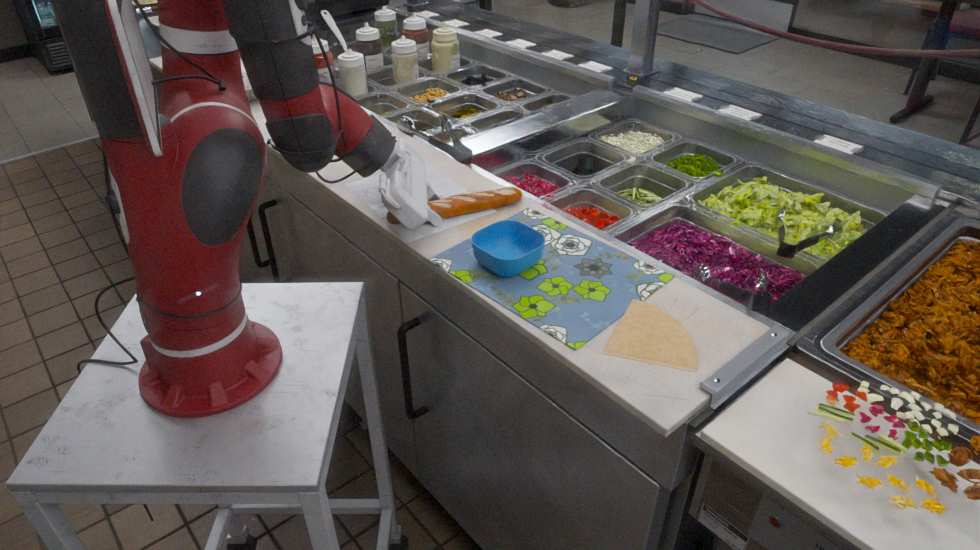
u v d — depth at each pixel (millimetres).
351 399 1785
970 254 1079
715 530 888
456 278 1010
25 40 5134
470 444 1293
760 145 1448
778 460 733
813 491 698
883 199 1285
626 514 961
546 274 1011
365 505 1525
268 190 1671
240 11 764
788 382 832
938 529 657
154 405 933
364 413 1743
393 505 1528
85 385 982
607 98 1656
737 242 1241
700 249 1227
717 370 835
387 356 1461
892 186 1262
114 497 851
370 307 1430
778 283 1117
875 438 708
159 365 941
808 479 711
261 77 817
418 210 1042
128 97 735
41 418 2033
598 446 951
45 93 4484
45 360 2256
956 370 899
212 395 934
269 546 1665
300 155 900
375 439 1385
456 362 1206
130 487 837
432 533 1688
